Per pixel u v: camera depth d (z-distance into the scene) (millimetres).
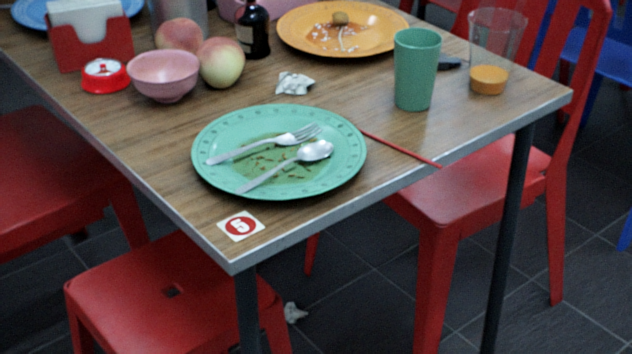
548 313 1891
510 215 1420
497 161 1649
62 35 1227
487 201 1525
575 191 2312
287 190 985
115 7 1248
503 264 1498
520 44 1669
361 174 1050
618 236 2142
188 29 1257
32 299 1888
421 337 1630
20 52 1324
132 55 1302
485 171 1617
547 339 1822
